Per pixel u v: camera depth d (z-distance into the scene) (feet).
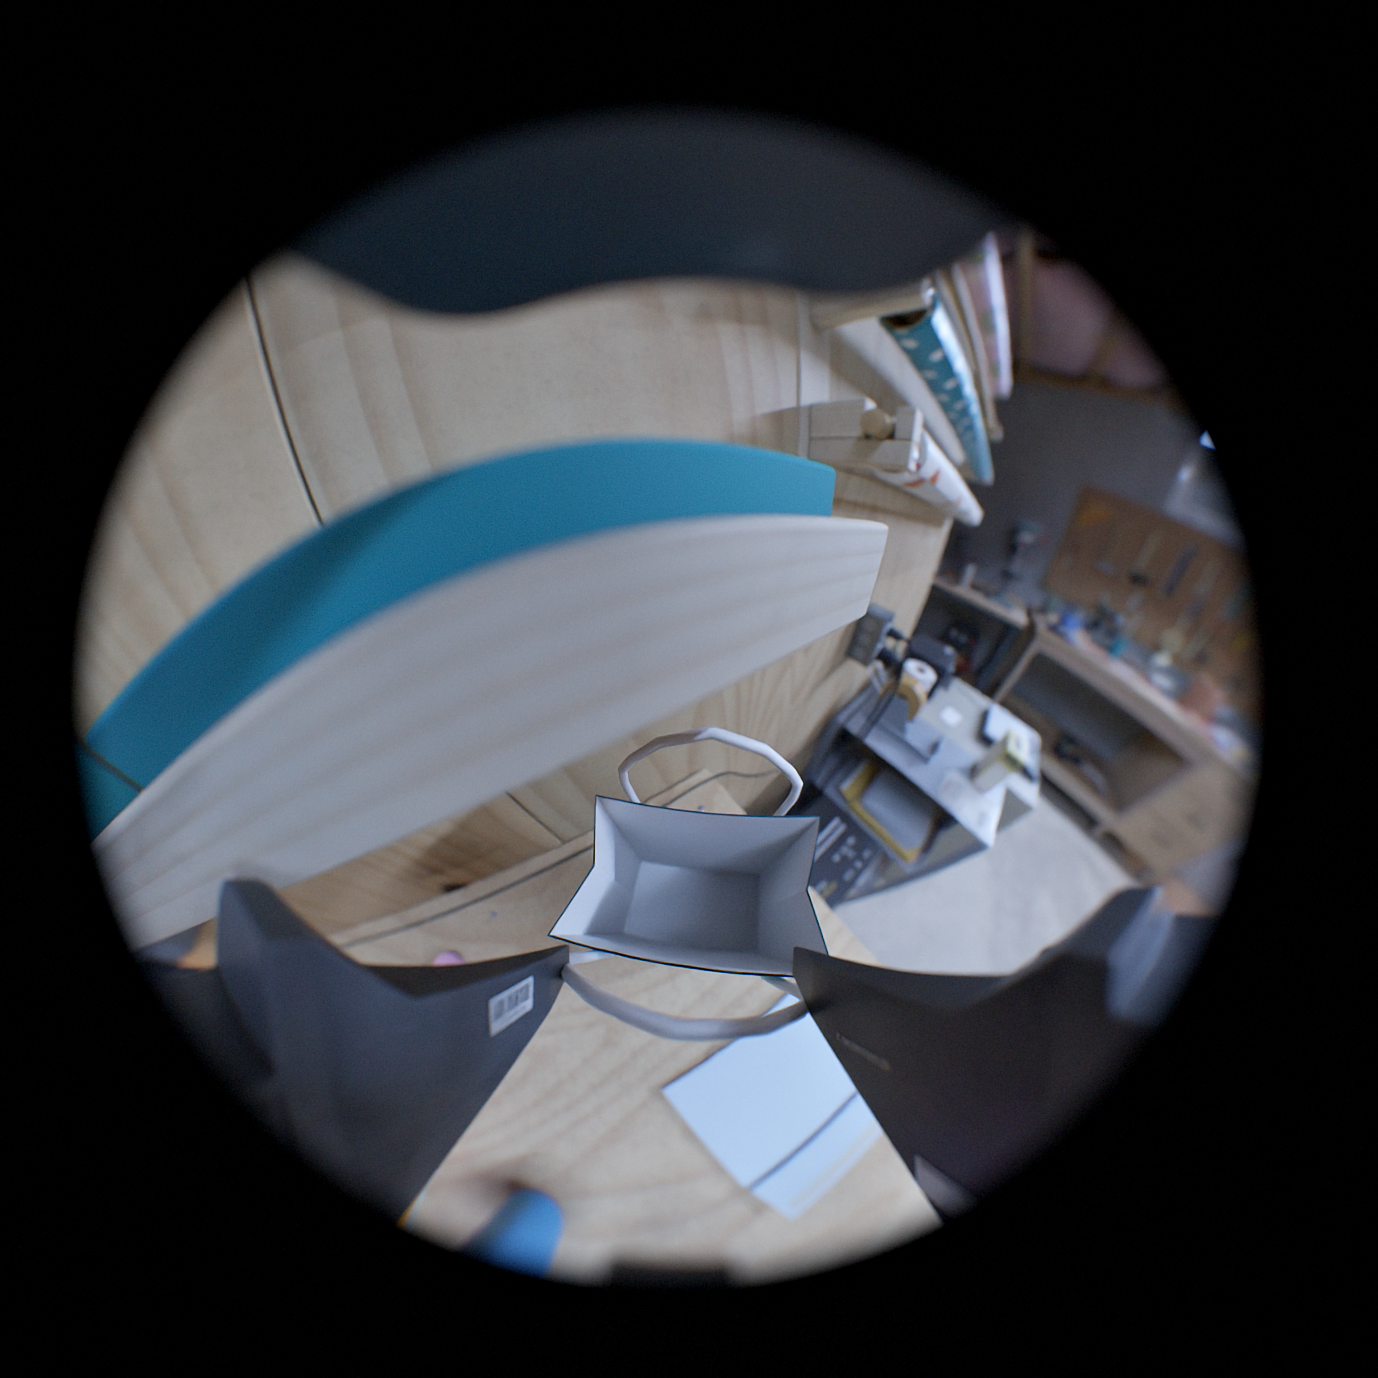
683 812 0.444
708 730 0.309
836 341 0.312
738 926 0.642
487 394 0.202
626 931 0.654
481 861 0.730
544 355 0.198
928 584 1.996
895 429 0.309
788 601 0.167
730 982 0.522
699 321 0.230
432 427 0.191
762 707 1.139
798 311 0.240
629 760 0.374
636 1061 0.355
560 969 0.174
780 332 0.276
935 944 1.719
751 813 2.320
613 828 0.552
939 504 0.669
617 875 0.510
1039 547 2.276
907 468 0.341
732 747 1.200
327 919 0.412
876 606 1.199
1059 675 2.604
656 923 0.672
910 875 1.493
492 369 0.181
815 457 0.499
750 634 0.165
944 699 1.911
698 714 0.899
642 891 0.754
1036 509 2.006
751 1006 0.459
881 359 0.375
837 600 0.205
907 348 0.229
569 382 0.242
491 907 0.693
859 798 2.069
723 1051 0.359
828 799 2.076
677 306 0.201
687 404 0.338
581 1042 0.390
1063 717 2.624
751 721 1.155
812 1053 0.311
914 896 2.282
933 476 0.414
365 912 0.519
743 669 0.182
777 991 0.480
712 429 0.389
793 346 0.305
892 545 1.055
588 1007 0.475
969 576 3.492
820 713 1.734
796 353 0.319
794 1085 0.251
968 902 1.913
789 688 1.192
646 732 0.806
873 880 2.191
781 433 0.451
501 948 0.588
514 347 0.172
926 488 0.481
